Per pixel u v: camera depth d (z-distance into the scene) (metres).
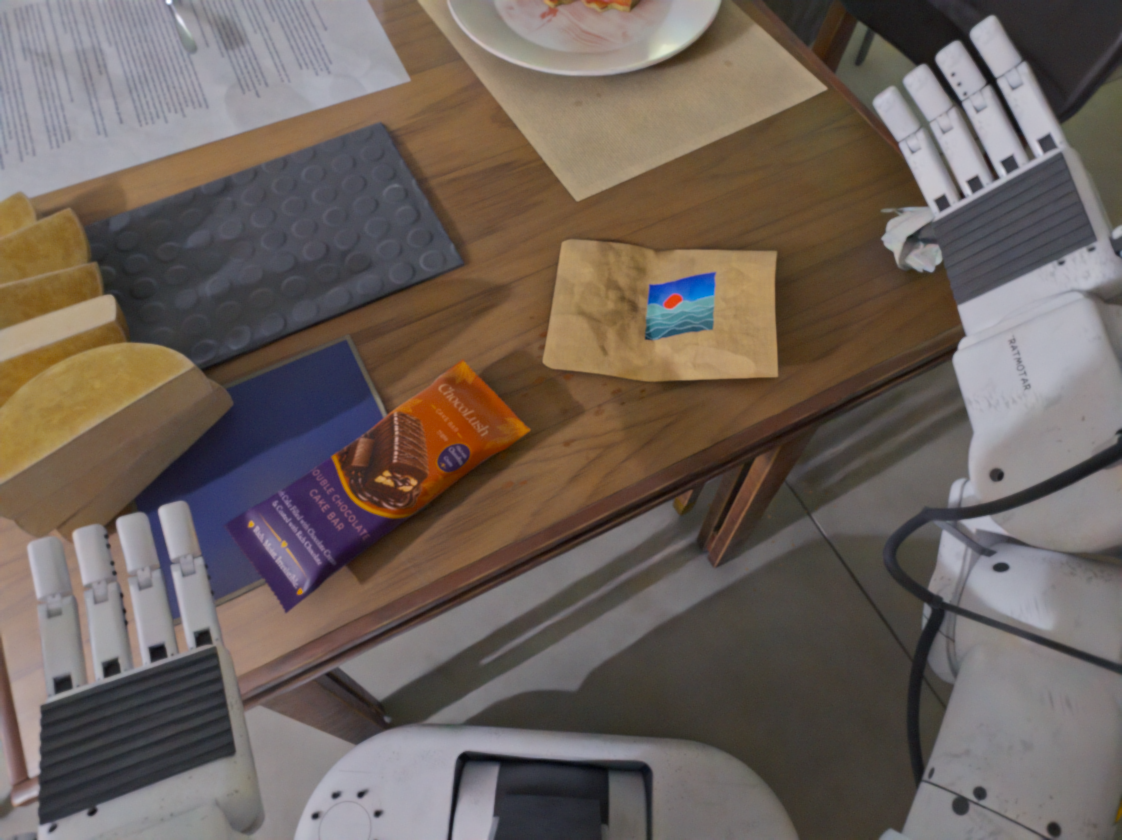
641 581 1.293
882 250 0.651
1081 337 0.357
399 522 0.526
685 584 1.291
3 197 0.676
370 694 1.122
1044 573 0.377
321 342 0.609
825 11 1.387
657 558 1.311
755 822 0.793
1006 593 0.381
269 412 0.579
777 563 1.307
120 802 0.311
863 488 1.368
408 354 0.605
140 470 0.538
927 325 0.617
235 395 0.585
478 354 0.605
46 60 0.755
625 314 0.612
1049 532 0.352
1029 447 0.366
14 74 0.746
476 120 0.718
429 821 0.793
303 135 0.710
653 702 1.208
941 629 0.397
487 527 0.542
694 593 1.284
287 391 0.587
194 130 0.712
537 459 0.565
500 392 0.590
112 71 0.747
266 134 0.710
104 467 0.507
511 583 1.291
